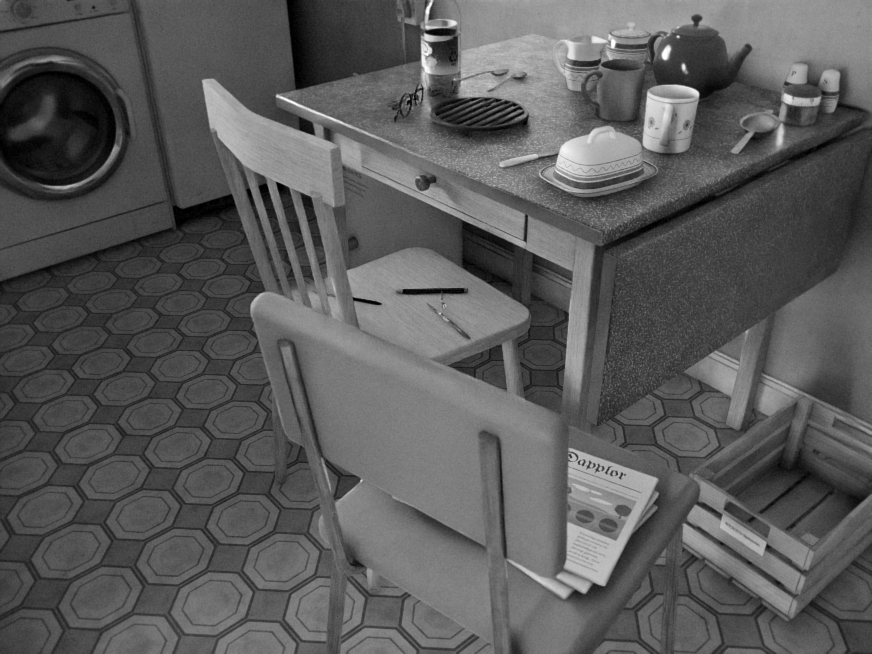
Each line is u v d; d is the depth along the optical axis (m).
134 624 1.486
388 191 2.181
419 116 1.537
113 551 1.632
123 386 2.096
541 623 0.919
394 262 1.668
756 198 1.315
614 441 1.894
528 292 2.355
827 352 1.802
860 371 1.758
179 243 2.778
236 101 1.229
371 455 0.834
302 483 1.789
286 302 0.814
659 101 1.319
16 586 1.561
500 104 1.545
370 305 1.527
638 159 1.235
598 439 1.184
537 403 2.017
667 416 1.968
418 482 0.805
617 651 1.427
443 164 1.335
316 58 2.918
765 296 1.495
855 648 1.426
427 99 1.625
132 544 1.647
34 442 1.915
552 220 1.186
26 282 2.562
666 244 1.186
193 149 2.722
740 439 1.608
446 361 1.399
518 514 0.727
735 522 1.481
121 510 1.727
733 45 1.711
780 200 1.376
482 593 0.955
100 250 2.741
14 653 1.438
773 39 1.643
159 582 1.565
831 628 1.461
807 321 1.812
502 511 0.737
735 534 1.491
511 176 1.286
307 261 2.657
